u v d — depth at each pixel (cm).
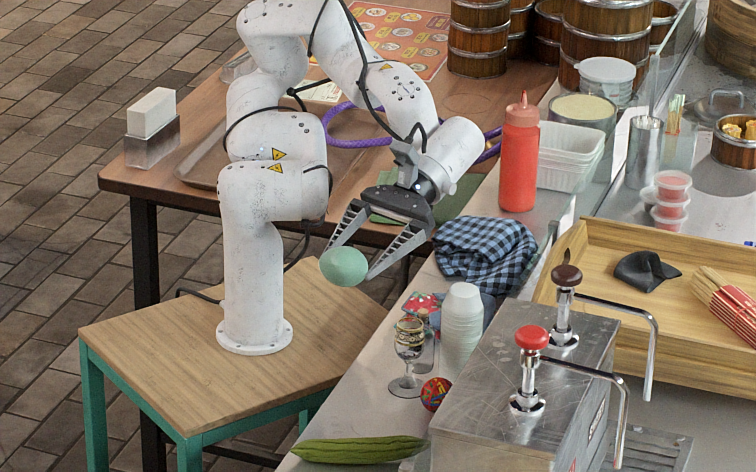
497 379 233.9
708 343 255.6
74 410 409.3
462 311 260.6
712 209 319.9
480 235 299.7
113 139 537.0
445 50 402.8
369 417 258.7
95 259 471.9
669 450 251.6
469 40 384.9
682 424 259.2
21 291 456.2
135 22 621.2
